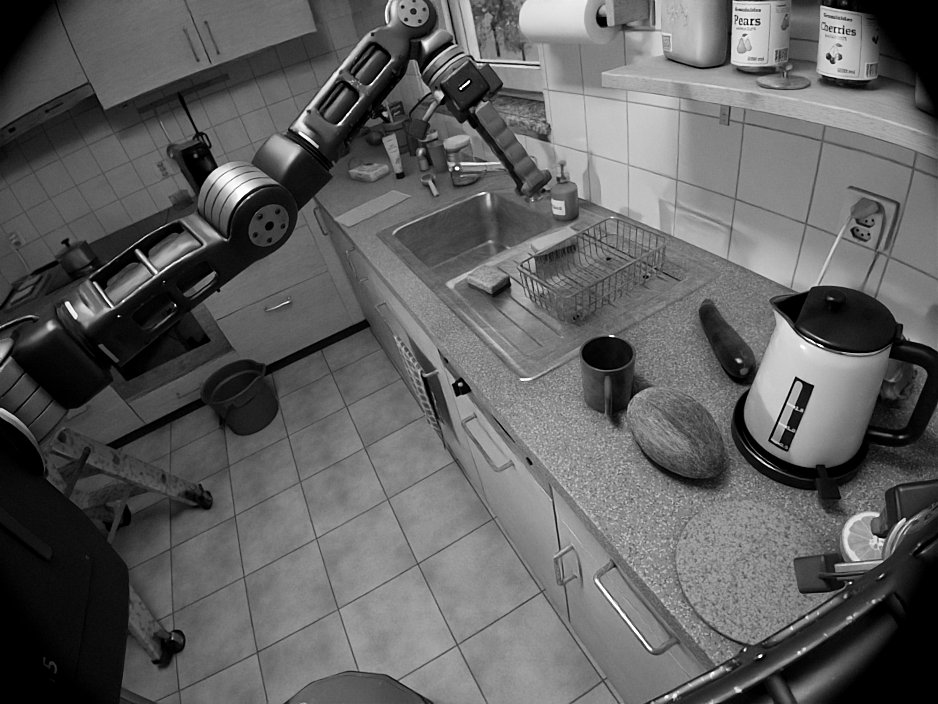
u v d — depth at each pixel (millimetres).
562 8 868
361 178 1881
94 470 1450
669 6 674
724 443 634
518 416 758
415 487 1777
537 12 934
